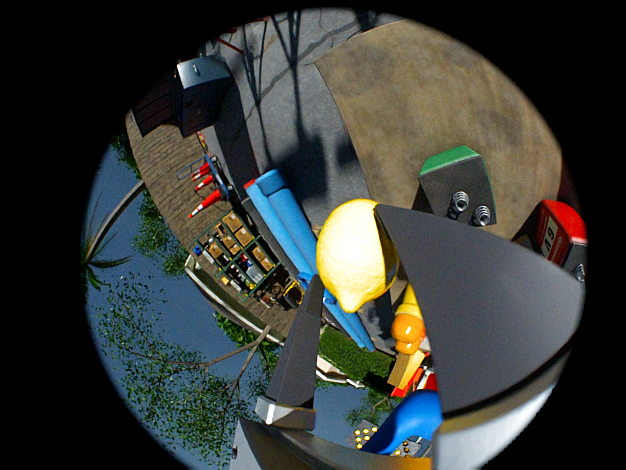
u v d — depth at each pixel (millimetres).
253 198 1661
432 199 108
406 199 216
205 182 2151
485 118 54
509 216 107
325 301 2695
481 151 89
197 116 795
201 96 508
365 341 4095
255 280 3607
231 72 478
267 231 2313
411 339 255
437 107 85
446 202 101
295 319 83
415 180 183
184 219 2338
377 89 103
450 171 80
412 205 216
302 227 1695
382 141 166
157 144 1047
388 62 61
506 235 125
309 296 89
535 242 83
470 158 62
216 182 2429
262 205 1732
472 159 61
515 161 59
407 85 80
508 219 111
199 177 2166
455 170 77
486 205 75
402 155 166
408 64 53
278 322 5079
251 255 3991
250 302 4155
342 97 133
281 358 65
